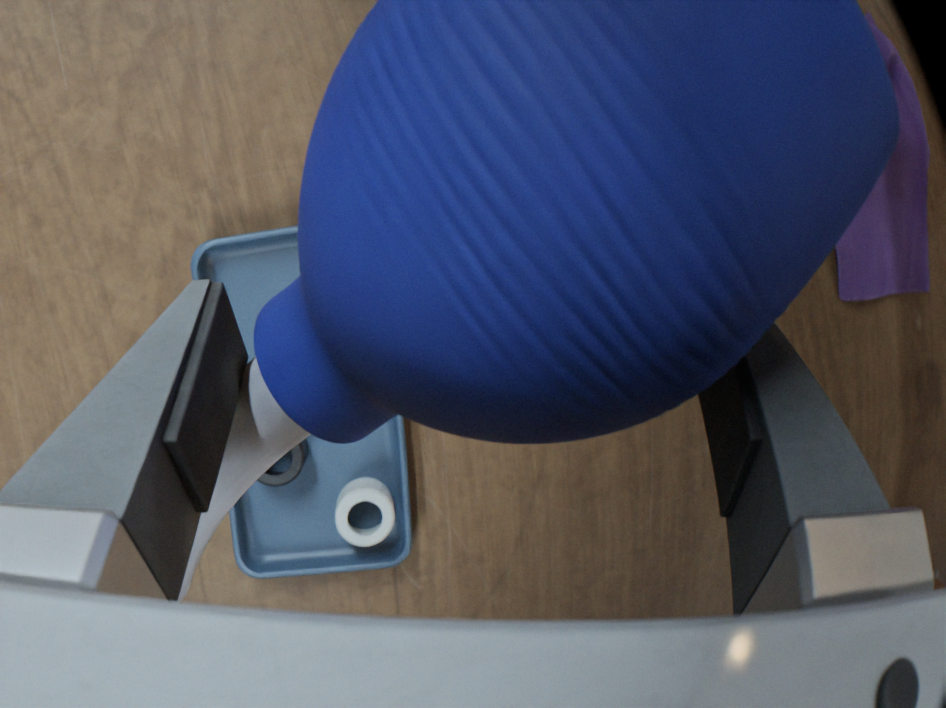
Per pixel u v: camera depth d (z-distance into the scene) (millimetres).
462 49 55
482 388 69
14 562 89
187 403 104
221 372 116
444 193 60
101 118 290
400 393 83
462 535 267
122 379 110
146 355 112
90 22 283
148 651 61
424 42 59
